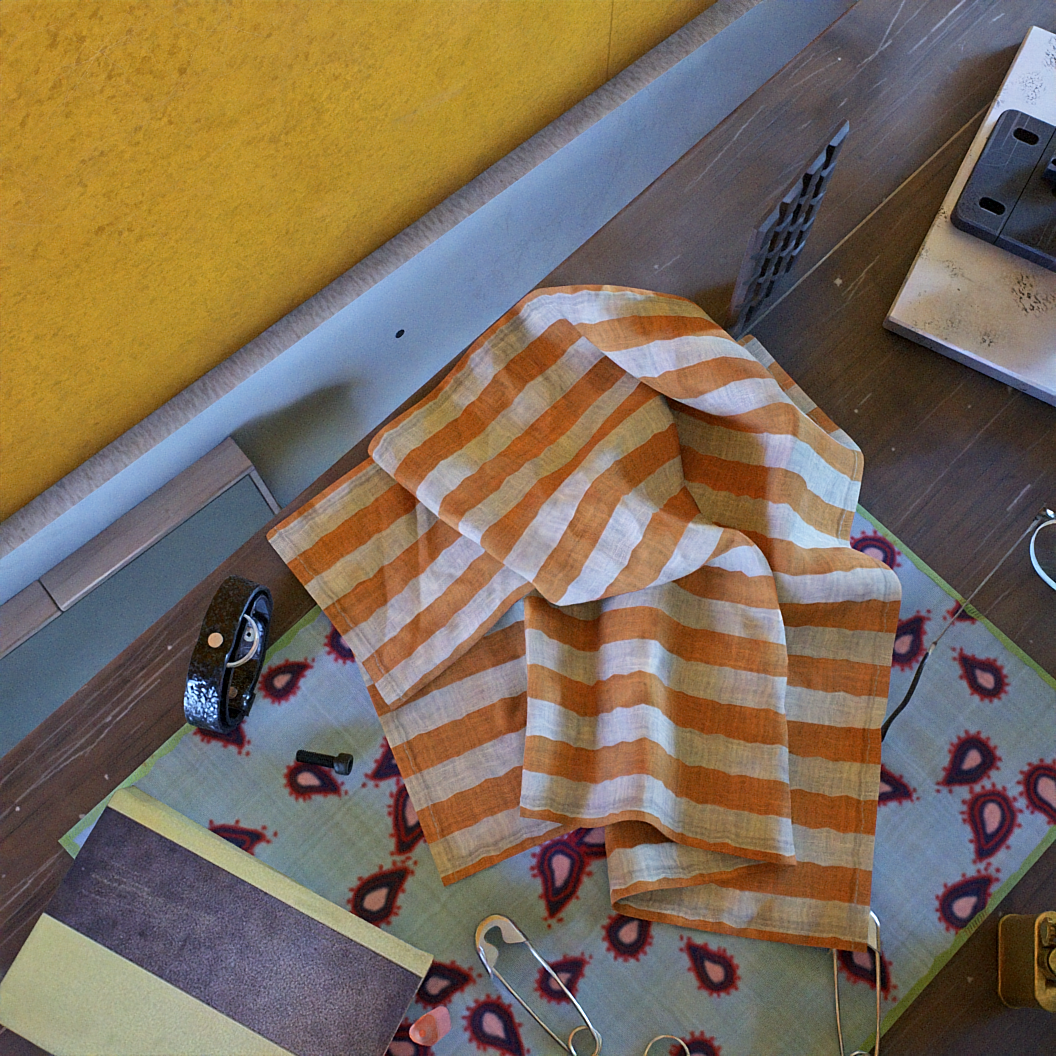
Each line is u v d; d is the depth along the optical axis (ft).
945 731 2.071
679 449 2.171
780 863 2.002
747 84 2.953
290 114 2.069
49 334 2.084
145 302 2.194
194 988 1.909
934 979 1.963
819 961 1.968
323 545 2.166
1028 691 2.089
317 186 2.275
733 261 2.331
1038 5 2.491
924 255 2.284
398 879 2.008
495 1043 1.936
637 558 2.013
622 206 2.972
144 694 2.103
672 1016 1.946
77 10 1.621
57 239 1.923
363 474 2.208
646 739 1.952
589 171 2.774
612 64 2.657
